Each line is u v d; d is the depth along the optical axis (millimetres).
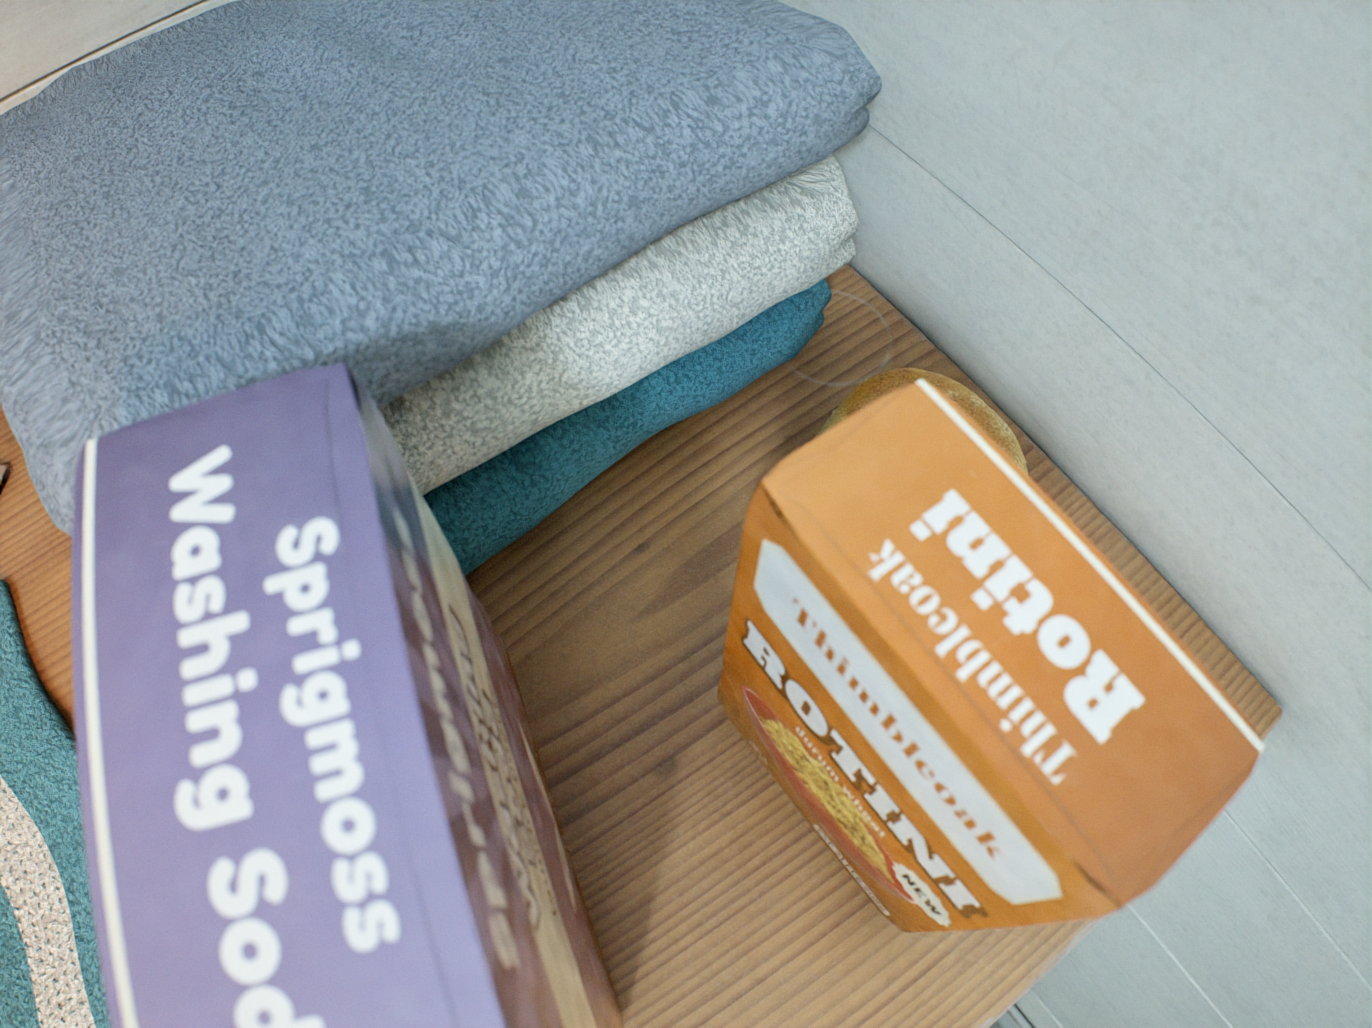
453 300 250
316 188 250
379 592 152
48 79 436
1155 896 547
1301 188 240
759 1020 291
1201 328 306
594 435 362
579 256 271
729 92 287
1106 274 333
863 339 452
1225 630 375
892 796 219
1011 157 343
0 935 277
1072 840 152
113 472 161
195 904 122
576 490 371
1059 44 290
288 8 314
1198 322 306
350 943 121
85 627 144
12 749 315
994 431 361
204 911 121
